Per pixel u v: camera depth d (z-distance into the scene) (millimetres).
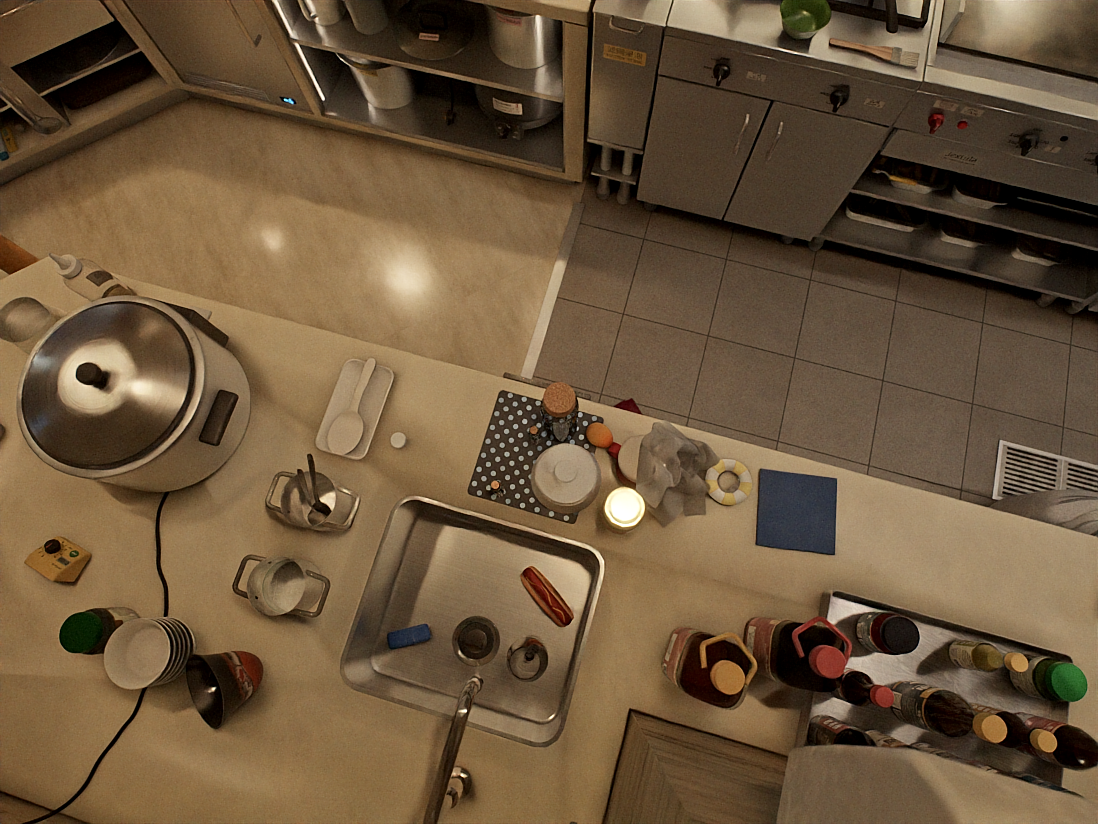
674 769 858
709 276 2407
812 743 1190
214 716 1212
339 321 2389
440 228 2477
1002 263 2215
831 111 1707
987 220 1987
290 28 2110
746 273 2407
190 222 2503
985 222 1992
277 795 1222
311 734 1247
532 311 2385
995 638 1261
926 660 1258
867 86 1603
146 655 1200
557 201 2496
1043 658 1187
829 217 2153
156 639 1207
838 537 1322
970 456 2222
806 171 1944
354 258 2452
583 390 2306
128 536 1349
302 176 2545
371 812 1212
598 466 1345
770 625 1128
